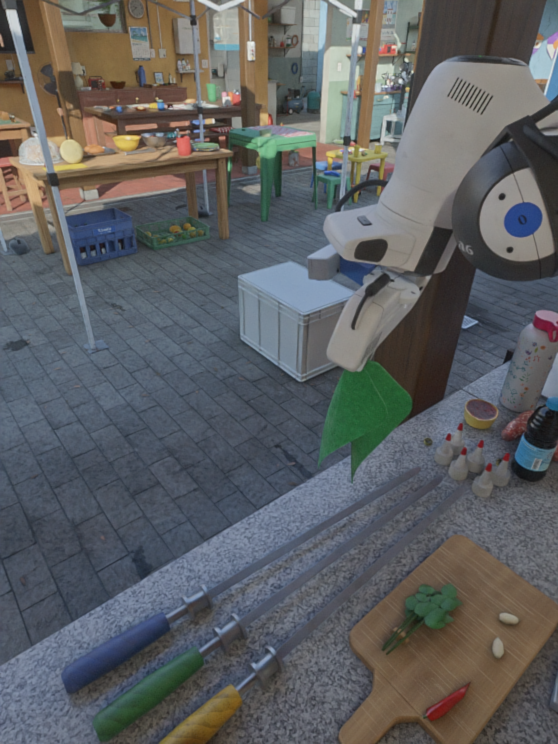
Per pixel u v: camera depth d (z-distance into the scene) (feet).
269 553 2.479
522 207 1.087
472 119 1.313
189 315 10.920
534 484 2.893
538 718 1.903
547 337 3.127
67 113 16.767
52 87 23.271
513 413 3.441
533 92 1.297
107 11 23.270
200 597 2.187
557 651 2.109
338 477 2.915
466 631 2.117
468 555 2.427
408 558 2.467
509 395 3.430
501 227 1.124
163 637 2.130
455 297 3.470
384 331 1.747
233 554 2.472
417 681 1.951
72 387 8.627
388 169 19.236
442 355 3.750
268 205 16.314
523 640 2.091
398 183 1.499
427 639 2.086
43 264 13.219
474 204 1.152
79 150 11.921
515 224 1.106
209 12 31.030
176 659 1.965
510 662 2.017
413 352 3.621
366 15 26.829
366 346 1.572
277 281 9.101
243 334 9.861
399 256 1.540
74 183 11.791
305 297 8.551
